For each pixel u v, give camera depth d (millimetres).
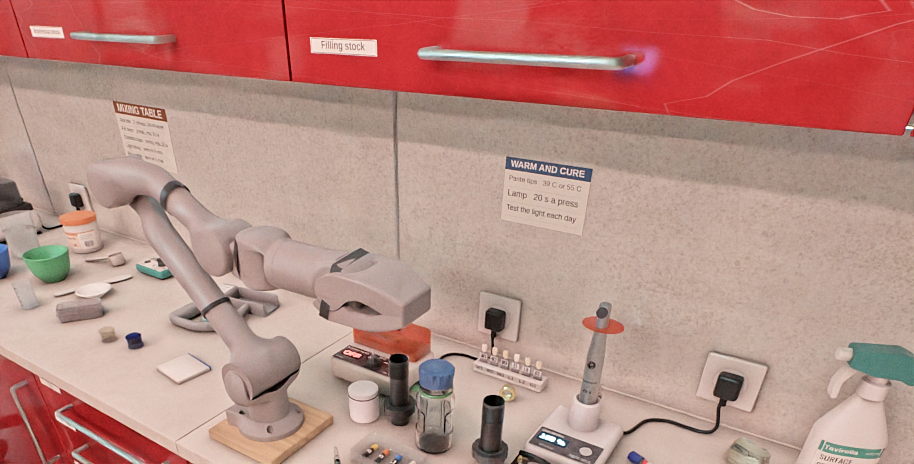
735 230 855
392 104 1077
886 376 743
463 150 1039
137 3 864
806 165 774
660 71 534
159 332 1294
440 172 1085
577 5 547
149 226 898
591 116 895
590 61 529
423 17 634
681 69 525
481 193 1057
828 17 456
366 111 1114
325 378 1135
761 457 877
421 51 615
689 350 974
